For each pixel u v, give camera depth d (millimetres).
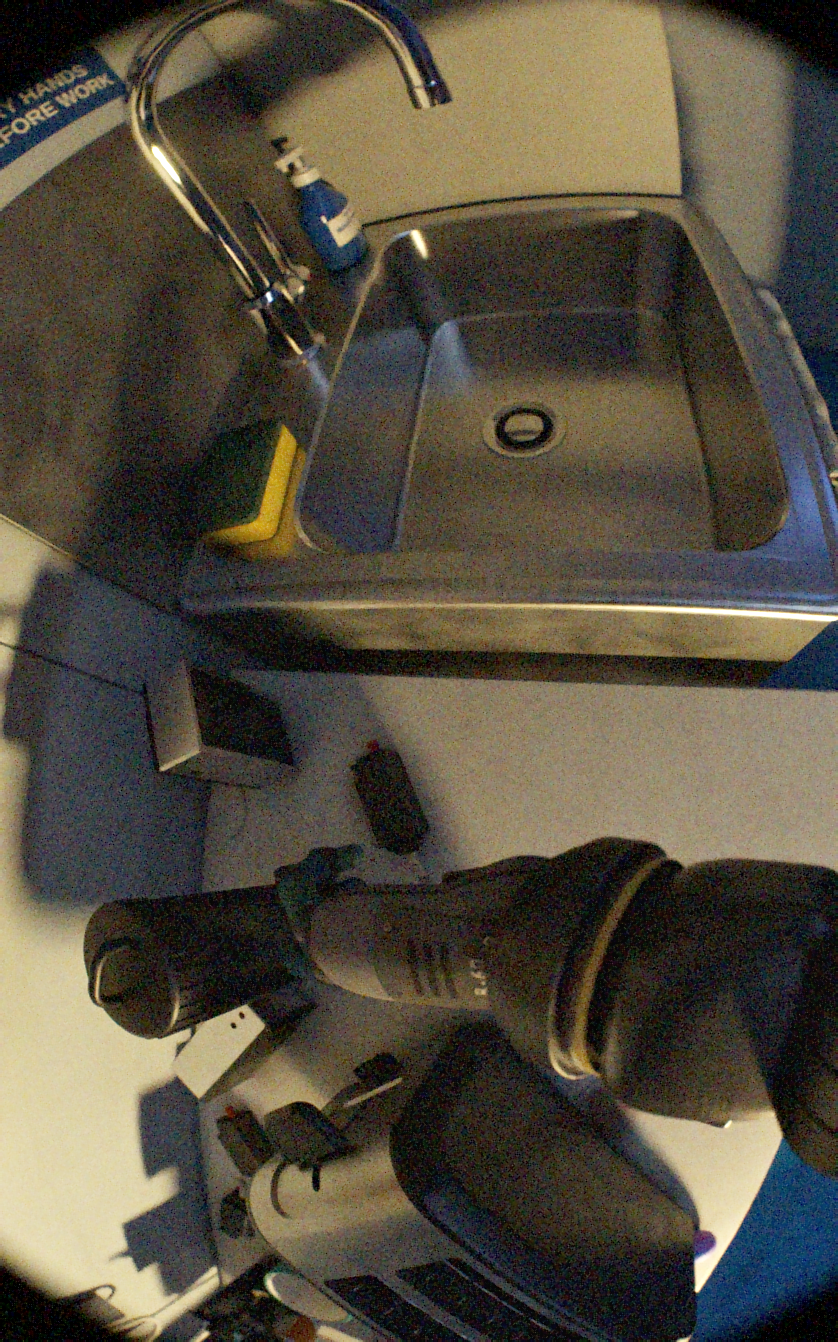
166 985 165
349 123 325
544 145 343
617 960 93
